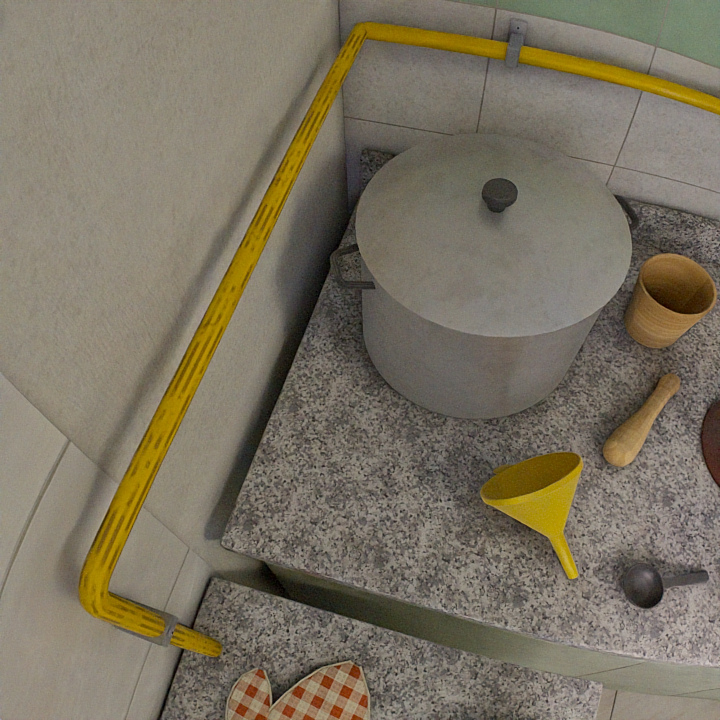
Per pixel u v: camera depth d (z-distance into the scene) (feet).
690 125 2.350
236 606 2.324
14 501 1.115
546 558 2.154
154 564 1.850
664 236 2.836
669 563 2.132
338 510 2.253
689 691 3.578
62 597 1.348
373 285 2.072
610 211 2.105
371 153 2.954
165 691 2.157
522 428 2.422
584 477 2.312
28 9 0.829
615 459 2.264
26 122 0.936
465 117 2.672
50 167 1.043
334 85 2.087
